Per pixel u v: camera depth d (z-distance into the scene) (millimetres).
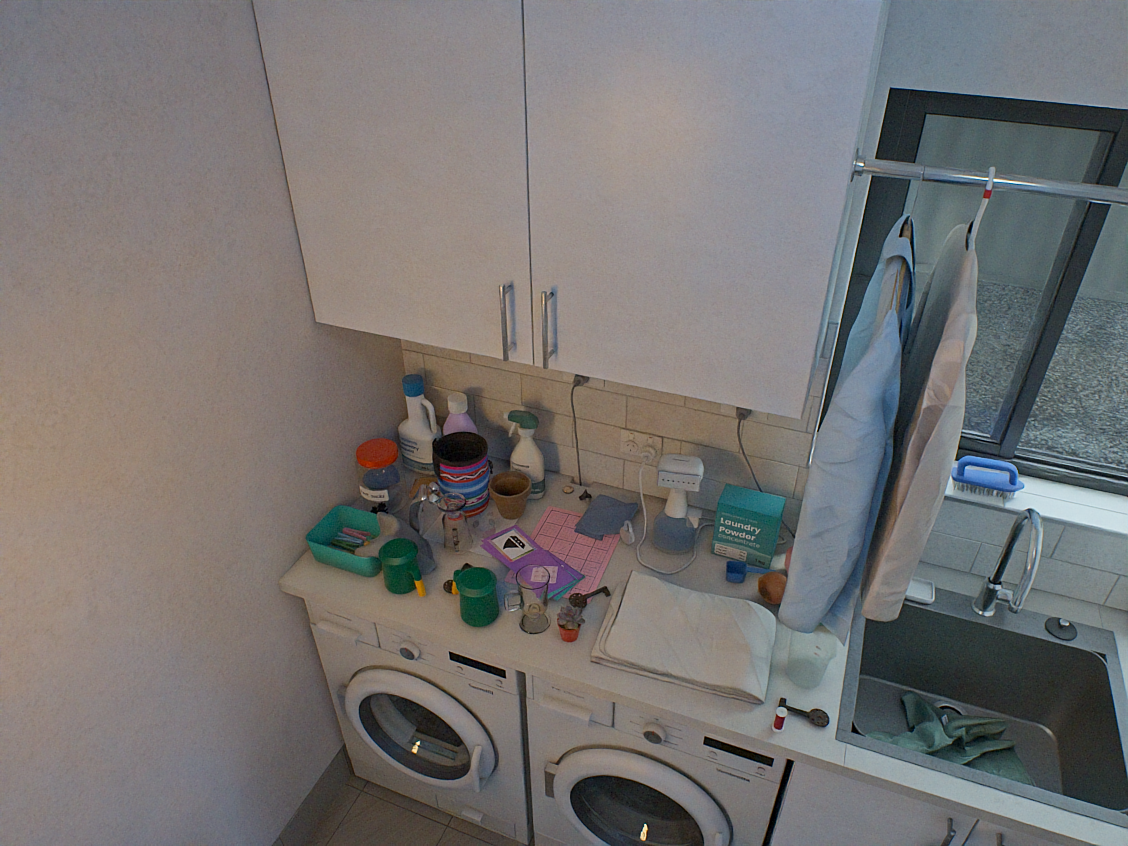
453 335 1693
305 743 2177
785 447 1922
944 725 1822
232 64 1437
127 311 1343
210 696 1759
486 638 1755
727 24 1169
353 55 1423
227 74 1432
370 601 1845
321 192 1617
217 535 1673
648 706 1618
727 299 1412
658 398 1984
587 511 2077
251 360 1658
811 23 1127
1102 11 1251
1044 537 1792
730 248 1358
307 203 1646
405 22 1353
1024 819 1402
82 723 1433
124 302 1333
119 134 1254
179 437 1515
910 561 1275
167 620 1586
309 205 1647
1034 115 1496
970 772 1478
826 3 1107
